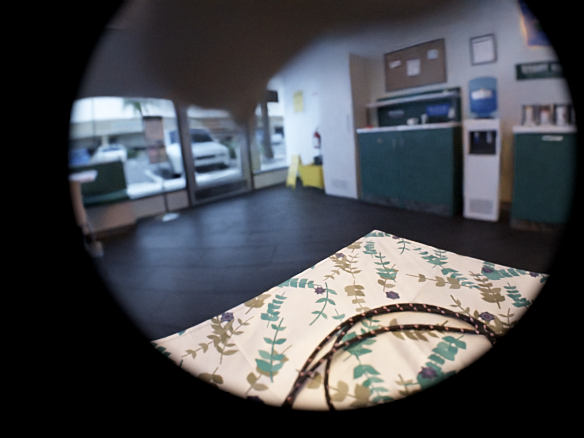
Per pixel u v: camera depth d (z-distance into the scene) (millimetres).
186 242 2032
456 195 2278
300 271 1516
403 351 169
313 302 243
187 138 3266
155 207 2922
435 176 2229
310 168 3579
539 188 1582
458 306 211
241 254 1786
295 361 169
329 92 3104
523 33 1859
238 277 1472
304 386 144
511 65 2015
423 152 2283
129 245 1948
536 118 1918
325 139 3275
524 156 1641
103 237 2091
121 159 2555
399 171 2495
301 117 4282
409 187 2438
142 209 2799
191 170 3320
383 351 172
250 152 4006
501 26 2003
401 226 2100
